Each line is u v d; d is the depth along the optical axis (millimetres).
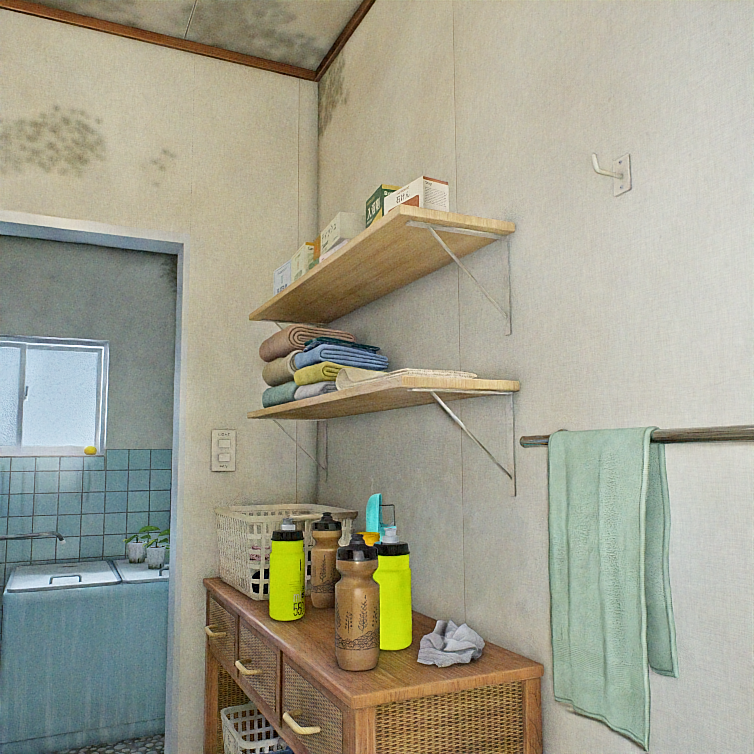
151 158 2049
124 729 2846
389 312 1735
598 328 1062
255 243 2157
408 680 1060
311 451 2163
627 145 1023
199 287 2069
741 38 856
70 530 3461
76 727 2767
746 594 819
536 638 1164
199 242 2083
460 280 1434
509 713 1123
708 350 881
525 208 1242
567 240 1135
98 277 3645
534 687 1134
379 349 1681
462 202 1439
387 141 1789
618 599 877
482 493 1328
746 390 830
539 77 1221
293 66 2261
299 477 2138
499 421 1287
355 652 1102
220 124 2150
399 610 1224
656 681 933
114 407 3611
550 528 997
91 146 1980
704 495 877
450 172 1489
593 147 1089
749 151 840
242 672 1436
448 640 1159
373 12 1907
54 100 1951
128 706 2854
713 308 877
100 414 3682
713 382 872
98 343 3684
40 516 3412
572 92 1140
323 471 2108
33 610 2746
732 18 869
